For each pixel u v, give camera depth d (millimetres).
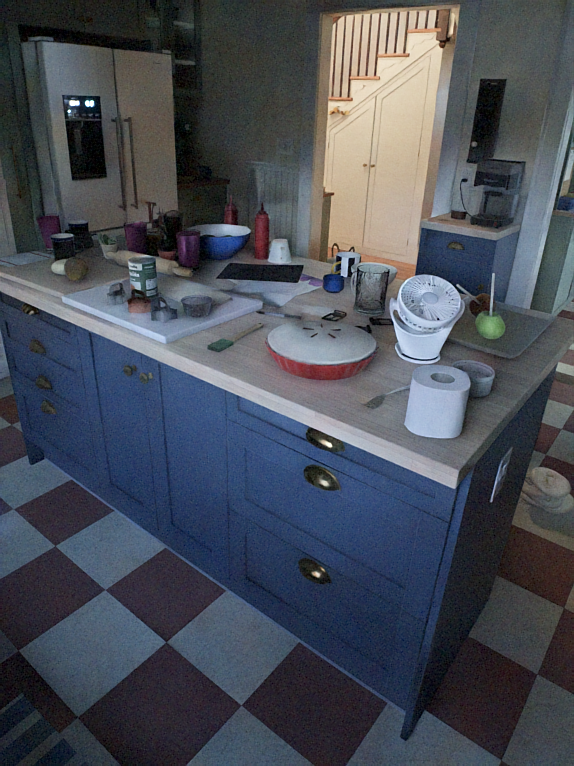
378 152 5569
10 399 2859
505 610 1733
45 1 2989
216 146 4383
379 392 1113
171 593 1755
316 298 1655
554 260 3834
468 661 1563
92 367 1704
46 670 1488
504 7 2805
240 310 1479
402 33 5969
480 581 1481
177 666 1520
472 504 1051
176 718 1385
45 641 1571
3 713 1365
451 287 1224
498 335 1370
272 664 1538
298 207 4055
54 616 1652
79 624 1631
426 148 5236
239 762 1293
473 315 1538
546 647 1609
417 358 1247
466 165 3216
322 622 1410
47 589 1745
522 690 1482
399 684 1289
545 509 2156
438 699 1455
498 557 1629
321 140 3846
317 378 1147
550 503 2143
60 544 1929
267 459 1326
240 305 1511
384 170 5596
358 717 1405
